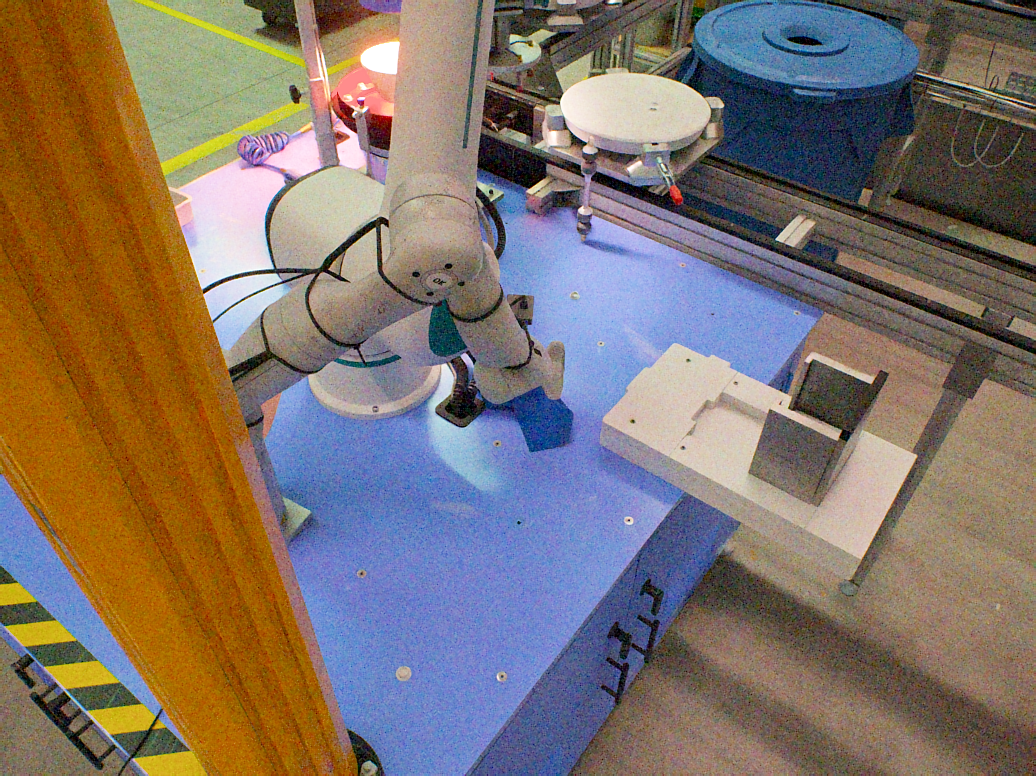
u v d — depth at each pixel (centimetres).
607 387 150.7
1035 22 261.8
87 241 39.1
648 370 145.3
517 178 201.3
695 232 178.7
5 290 36.6
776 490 126.7
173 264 43.6
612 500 132.3
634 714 190.8
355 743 103.5
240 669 65.6
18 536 125.3
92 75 35.5
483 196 177.6
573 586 120.9
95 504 47.1
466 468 136.5
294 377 94.3
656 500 132.4
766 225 272.6
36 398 41.0
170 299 44.1
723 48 251.5
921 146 384.2
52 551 123.6
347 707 107.4
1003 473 244.6
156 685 65.7
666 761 183.4
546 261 178.0
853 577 209.9
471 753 103.5
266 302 166.4
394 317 86.0
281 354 90.8
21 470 44.7
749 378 144.3
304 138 214.5
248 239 181.8
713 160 194.2
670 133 175.4
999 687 197.0
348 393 142.5
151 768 101.5
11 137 34.0
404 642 114.1
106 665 110.9
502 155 200.0
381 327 88.0
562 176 192.1
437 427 142.9
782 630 206.8
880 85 236.1
